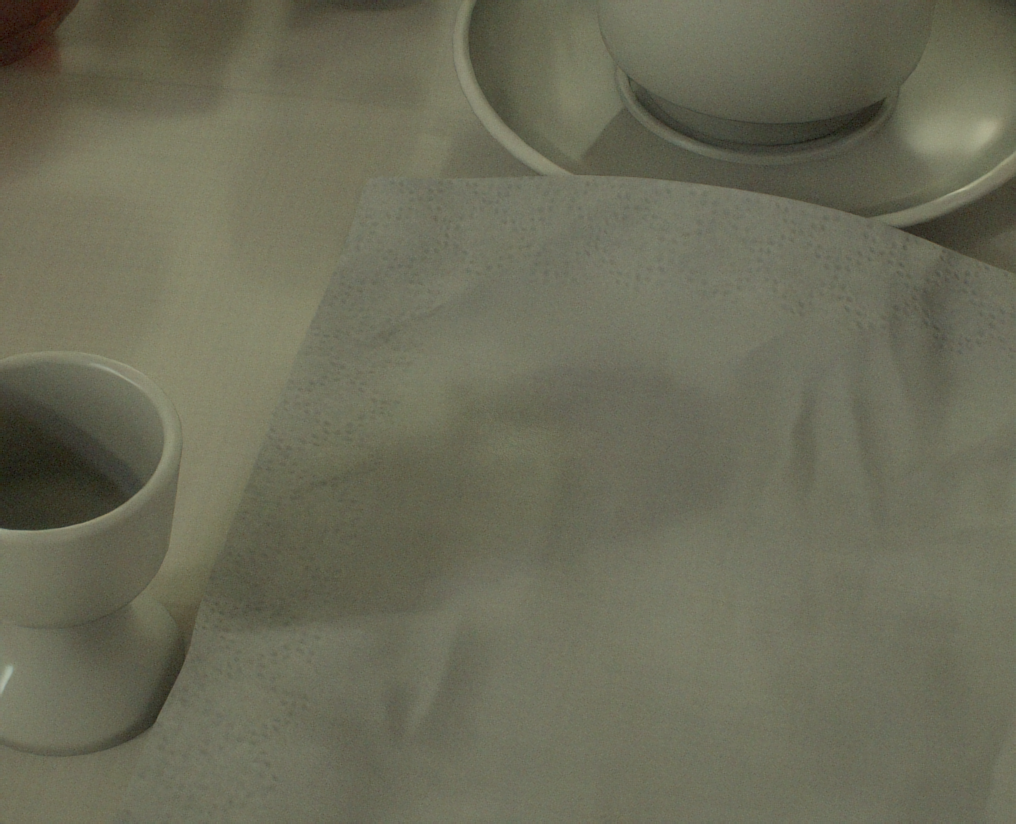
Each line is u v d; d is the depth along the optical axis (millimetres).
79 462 534
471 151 668
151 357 613
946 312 619
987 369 612
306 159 664
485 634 554
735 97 636
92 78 686
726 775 529
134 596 513
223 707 535
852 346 611
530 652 550
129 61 692
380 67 692
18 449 531
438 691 543
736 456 592
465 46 666
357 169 662
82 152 665
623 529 575
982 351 615
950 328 617
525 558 569
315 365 610
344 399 602
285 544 570
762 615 559
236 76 688
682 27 629
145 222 646
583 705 541
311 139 670
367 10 709
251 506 578
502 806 522
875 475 588
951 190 633
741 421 599
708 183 647
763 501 582
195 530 574
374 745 532
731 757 532
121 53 694
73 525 491
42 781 526
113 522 492
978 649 553
